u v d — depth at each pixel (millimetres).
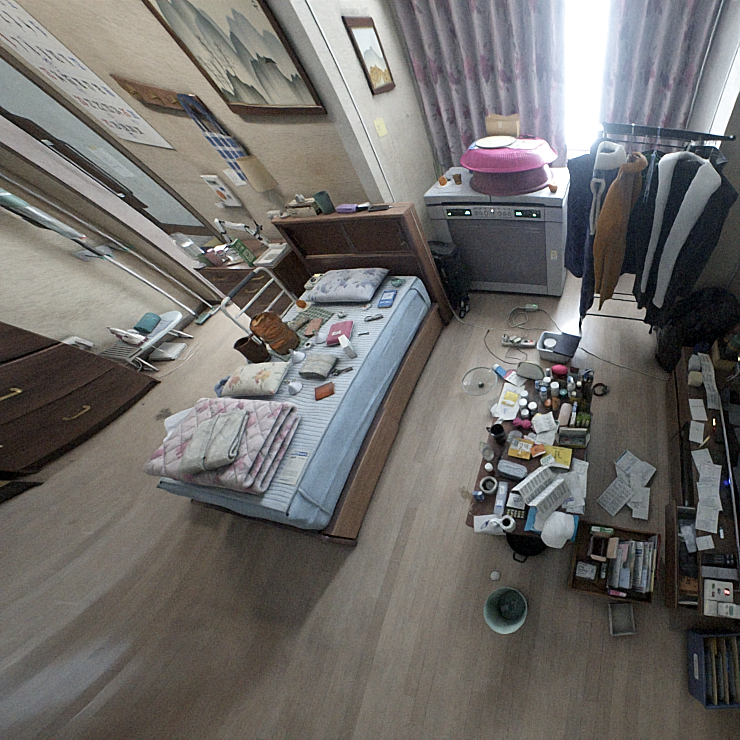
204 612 1414
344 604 1477
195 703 1227
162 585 1476
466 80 1694
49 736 1213
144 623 1387
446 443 1956
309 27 1122
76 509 1700
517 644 1412
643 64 1568
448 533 1678
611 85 1652
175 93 1352
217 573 1517
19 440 1770
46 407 1816
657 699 1282
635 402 2108
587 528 1604
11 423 1749
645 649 1394
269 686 1264
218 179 1648
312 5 1133
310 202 1625
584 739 1206
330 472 1406
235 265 1856
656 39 1462
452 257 2147
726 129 1187
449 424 2025
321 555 1598
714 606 1083
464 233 2172
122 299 2239
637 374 2230
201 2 1119
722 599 1099
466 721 1238
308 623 1418
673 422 1868
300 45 1143
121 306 2238
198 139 1500
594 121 1986
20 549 1589
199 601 1440
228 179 1660
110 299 2191
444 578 1561
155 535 1615
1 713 1262
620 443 1953
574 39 1606
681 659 1366
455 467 1874
